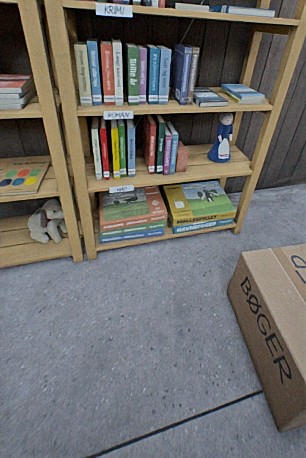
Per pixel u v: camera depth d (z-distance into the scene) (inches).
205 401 28.54
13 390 28.28
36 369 30.06
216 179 58.85
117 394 28.57
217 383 30.04
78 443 25.13
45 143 42.80
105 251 45.64
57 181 33.42
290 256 34.43
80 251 41.85
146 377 30.09
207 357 32.29
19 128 40.28
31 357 31.06
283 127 55.73
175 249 47.09
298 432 26.85
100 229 41.95
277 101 36.17
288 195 64.65
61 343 32.58
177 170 40.67
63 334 33.50
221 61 43.47
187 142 50.75
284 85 35.00
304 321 26.91
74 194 50.10
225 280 42.12
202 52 41.74
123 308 36.99
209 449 25.36
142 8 25.36
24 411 26.87
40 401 27.63
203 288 40.59
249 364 31.93
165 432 26.20
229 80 45.88
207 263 44.84
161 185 55.14
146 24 37.14
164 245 47.75
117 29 36.46
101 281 40.48
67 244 43.05
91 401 27.91
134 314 36.35
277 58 46.04
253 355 31.77
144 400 28.27
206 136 51.29
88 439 25.41
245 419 27.46
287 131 56.71
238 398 29.03
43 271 41.35
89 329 34.24
